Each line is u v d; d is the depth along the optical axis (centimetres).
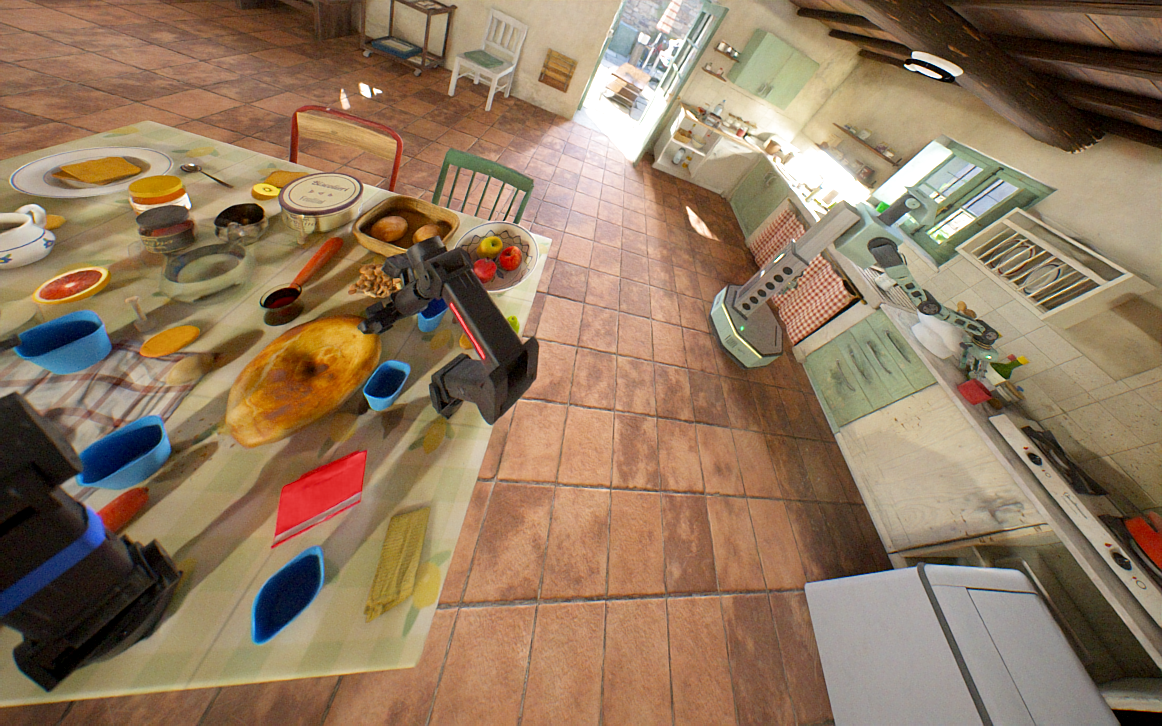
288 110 192.3
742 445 156.9
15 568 27.2
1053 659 79.2
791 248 180.0
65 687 34.4
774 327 204.3
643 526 116.4
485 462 110.7
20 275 55.0
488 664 81.6
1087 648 113.2
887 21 133.9
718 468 143.6
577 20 307.6
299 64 230.0
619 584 102.6
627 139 397.3
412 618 46.6
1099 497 119.2
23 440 26.0
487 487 106.2
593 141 349.8
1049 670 78.3
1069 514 111.6
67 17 173.7
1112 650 115.8
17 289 53.7
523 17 303.9
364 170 183.2
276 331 64.2
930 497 138.5
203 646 38.9
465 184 210.7
